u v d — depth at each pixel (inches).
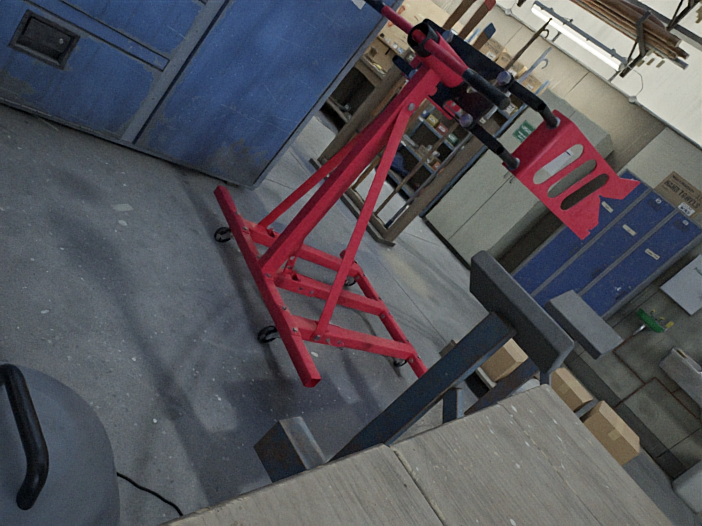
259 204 108.90
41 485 18.50
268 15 79.43
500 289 33.68
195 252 76.24
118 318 55.09
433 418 55.84
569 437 19.45
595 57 229.62
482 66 65.43
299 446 42.87
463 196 223.61
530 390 20.67
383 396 83.13
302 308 86.62
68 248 57.88
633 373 199.05
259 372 65.13
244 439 54.57
